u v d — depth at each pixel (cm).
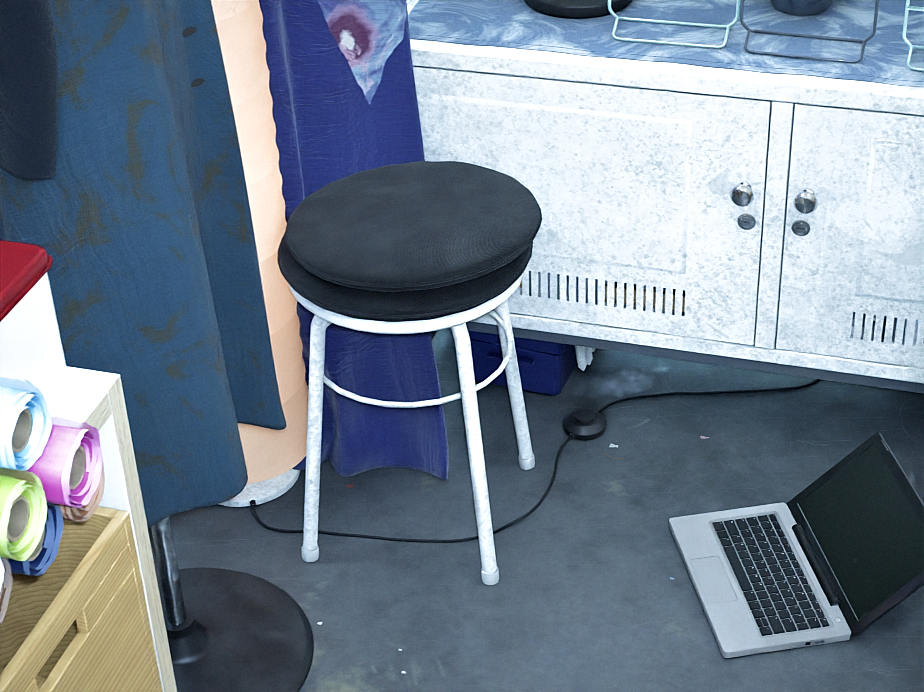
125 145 180.1
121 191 182.7
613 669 235.5
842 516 251.7
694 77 242.2
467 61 251.3
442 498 266.8
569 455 274.5
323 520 263.5
